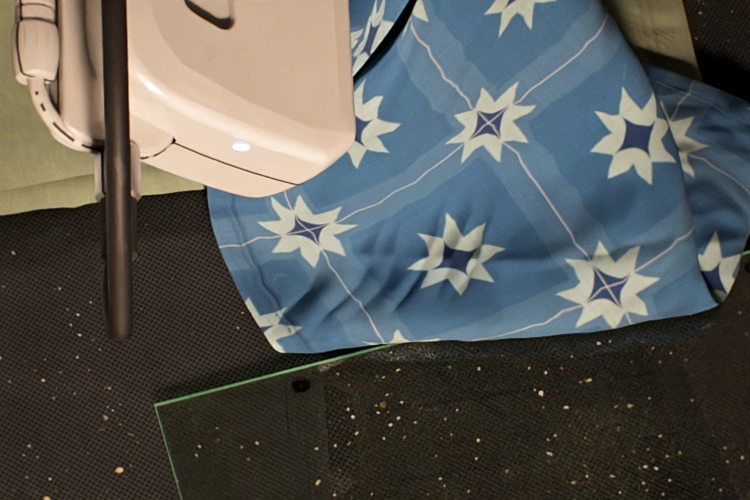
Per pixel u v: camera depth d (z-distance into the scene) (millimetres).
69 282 703
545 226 697
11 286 701
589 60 680
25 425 679
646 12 756
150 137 542
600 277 687
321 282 703
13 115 721
